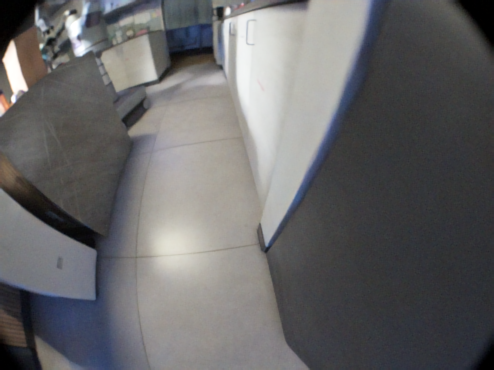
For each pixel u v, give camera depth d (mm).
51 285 277
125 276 661
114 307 557
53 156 368
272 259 652
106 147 813
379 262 131
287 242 440
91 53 423
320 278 265
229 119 1349
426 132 67
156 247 765
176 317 593
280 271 545
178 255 755
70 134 468
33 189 294
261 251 788
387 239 122
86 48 484
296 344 406
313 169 263
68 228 645
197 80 1920
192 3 1333
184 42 3233
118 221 819
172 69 2391
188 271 718
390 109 95
